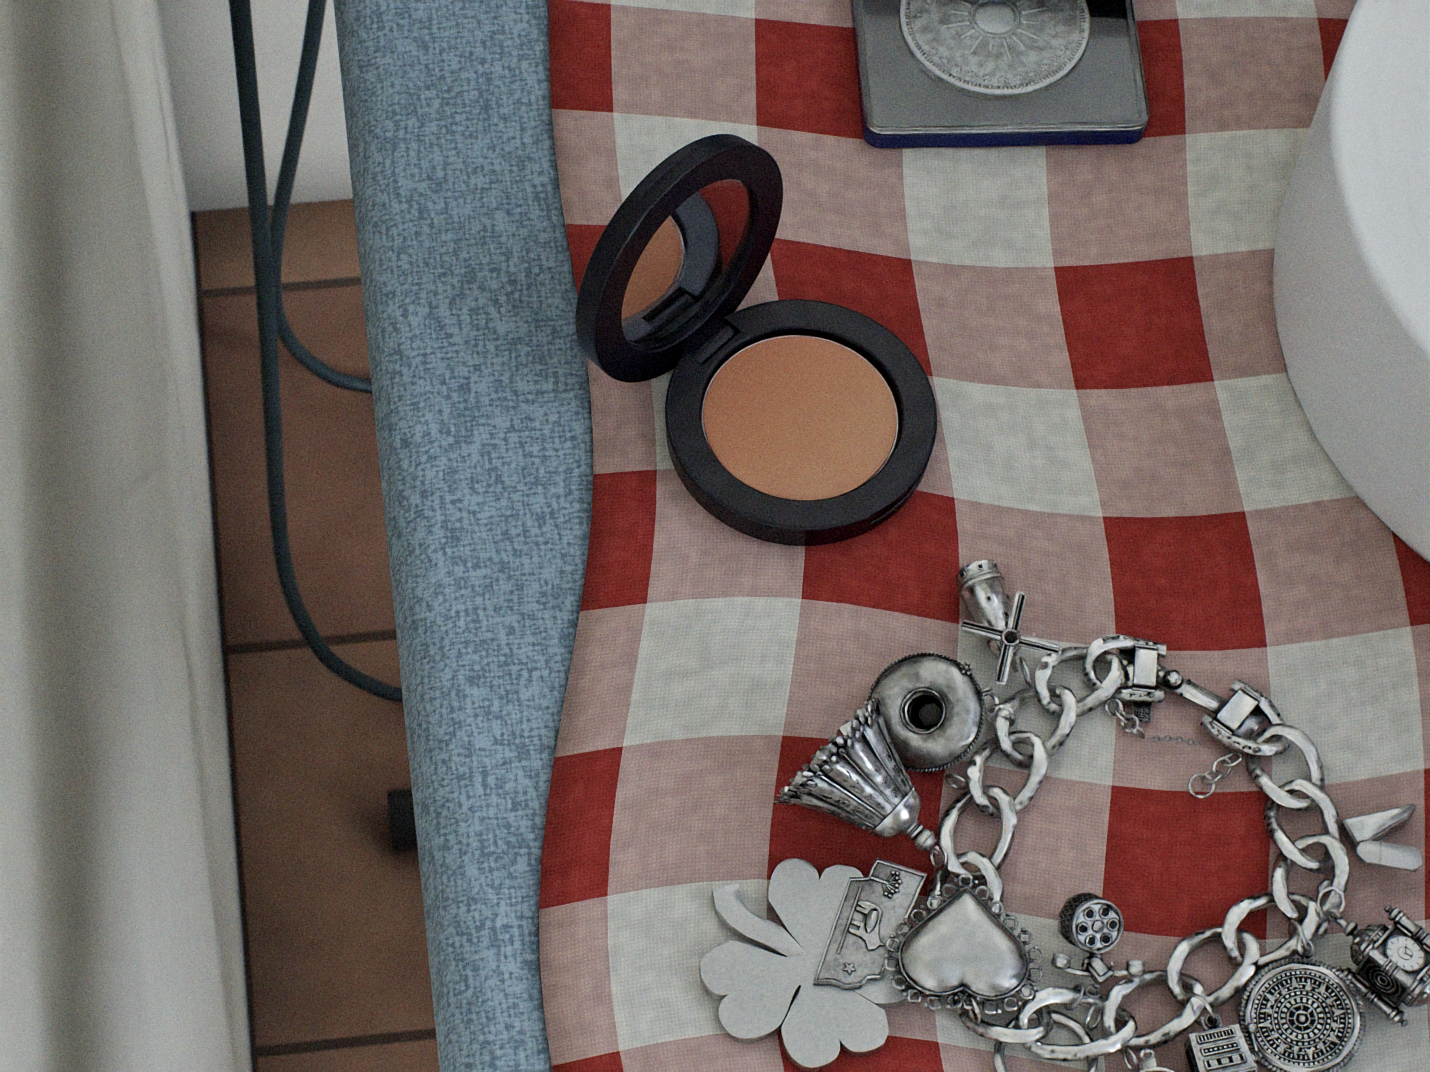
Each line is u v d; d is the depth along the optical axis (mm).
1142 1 671
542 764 587
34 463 685
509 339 629
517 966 569
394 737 1531
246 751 1525
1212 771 588
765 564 606
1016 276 639
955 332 632
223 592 1563
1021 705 592
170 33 1536
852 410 616
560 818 581
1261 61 665
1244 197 650
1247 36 668
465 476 615
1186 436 623
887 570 607
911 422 613
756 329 622
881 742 569
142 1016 842
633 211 585
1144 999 570
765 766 587
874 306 634
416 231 640
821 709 593
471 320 631
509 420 621
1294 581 610
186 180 1641
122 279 1047
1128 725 594
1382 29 603
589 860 577
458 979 570
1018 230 644
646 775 585
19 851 587
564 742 588
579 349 629
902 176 649
